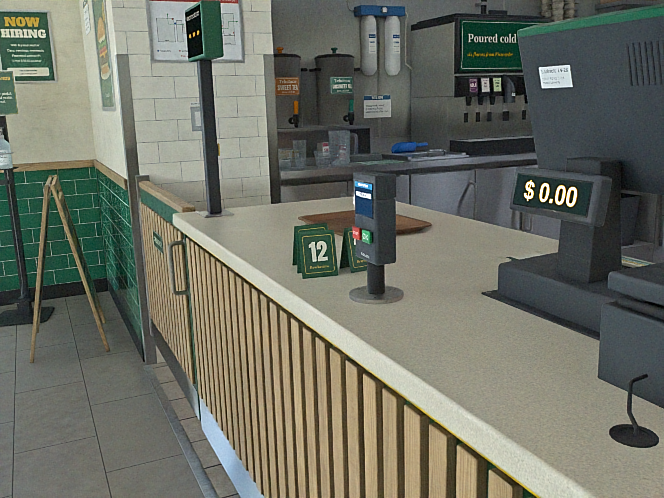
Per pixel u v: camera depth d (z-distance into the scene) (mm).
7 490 2254
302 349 1320
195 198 3258
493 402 774
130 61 3016
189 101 3159
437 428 871
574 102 1069
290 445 1439
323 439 1252
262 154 3360
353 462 1133
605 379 820
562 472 626
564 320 1036
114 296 4343
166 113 3125
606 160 1002
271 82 3308
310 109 4323
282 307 1426
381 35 4437
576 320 1019
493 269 1370
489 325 1035
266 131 3346
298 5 4161
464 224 1867
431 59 4278
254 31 3227
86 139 4440
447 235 1725
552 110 1120
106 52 3271
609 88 996
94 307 3436
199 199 3267
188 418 2735
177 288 2451
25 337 3775
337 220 1976
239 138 3294
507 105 4372
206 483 2255
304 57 4240
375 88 4491
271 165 3388
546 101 1125
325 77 3942
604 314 809
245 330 1678
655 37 896
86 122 4421
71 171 4431
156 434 2608
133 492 2219
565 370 858
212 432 2245
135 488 2242
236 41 3196
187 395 2583
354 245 1383
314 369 1266
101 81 3614
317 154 4135
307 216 1973
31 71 4226
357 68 4038
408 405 939
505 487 746
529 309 1094
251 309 1605
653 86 927
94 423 2715
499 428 713
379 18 4406
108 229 4189
